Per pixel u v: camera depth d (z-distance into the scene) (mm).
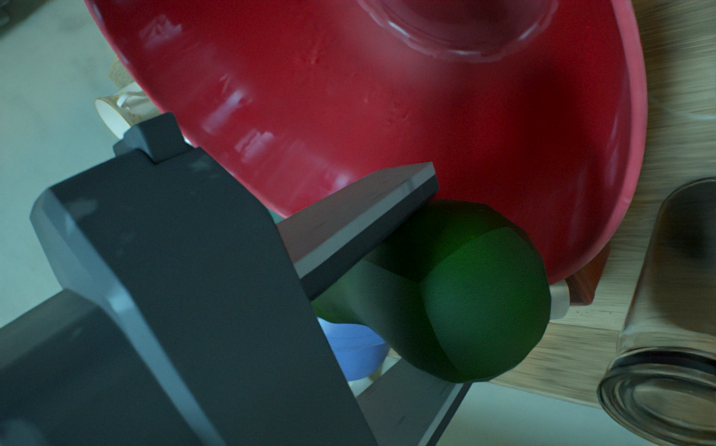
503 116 270
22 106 767
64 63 813
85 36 834
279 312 62
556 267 185
